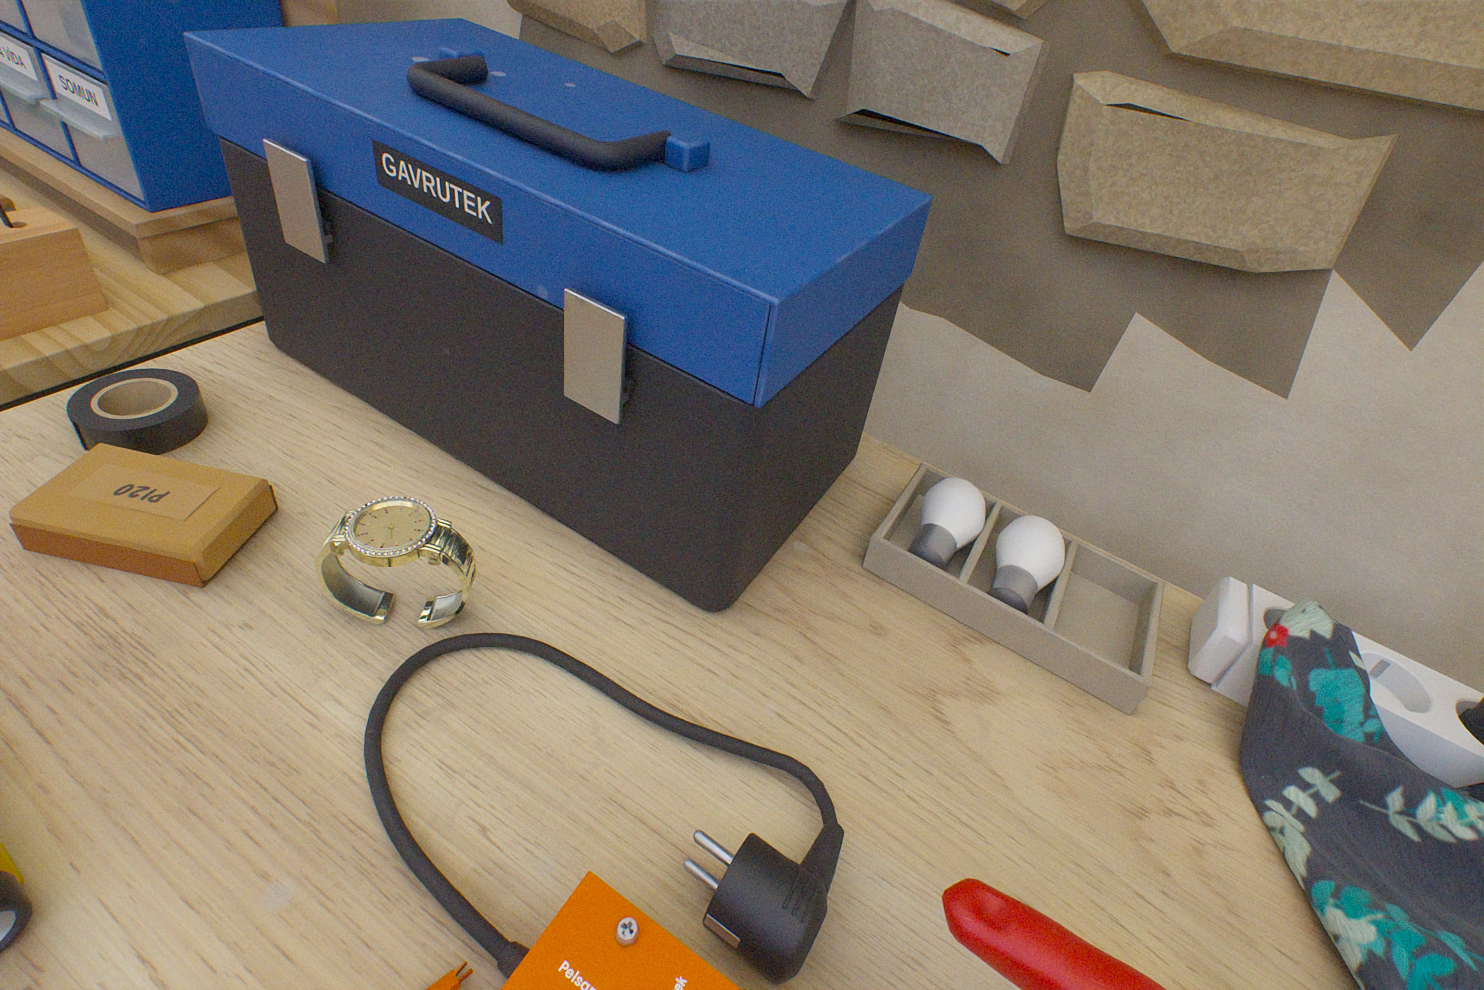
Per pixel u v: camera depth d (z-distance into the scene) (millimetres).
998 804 366
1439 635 544
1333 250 477
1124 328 571
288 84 395
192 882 278
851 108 584
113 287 583
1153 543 623
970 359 634
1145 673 414
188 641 350
